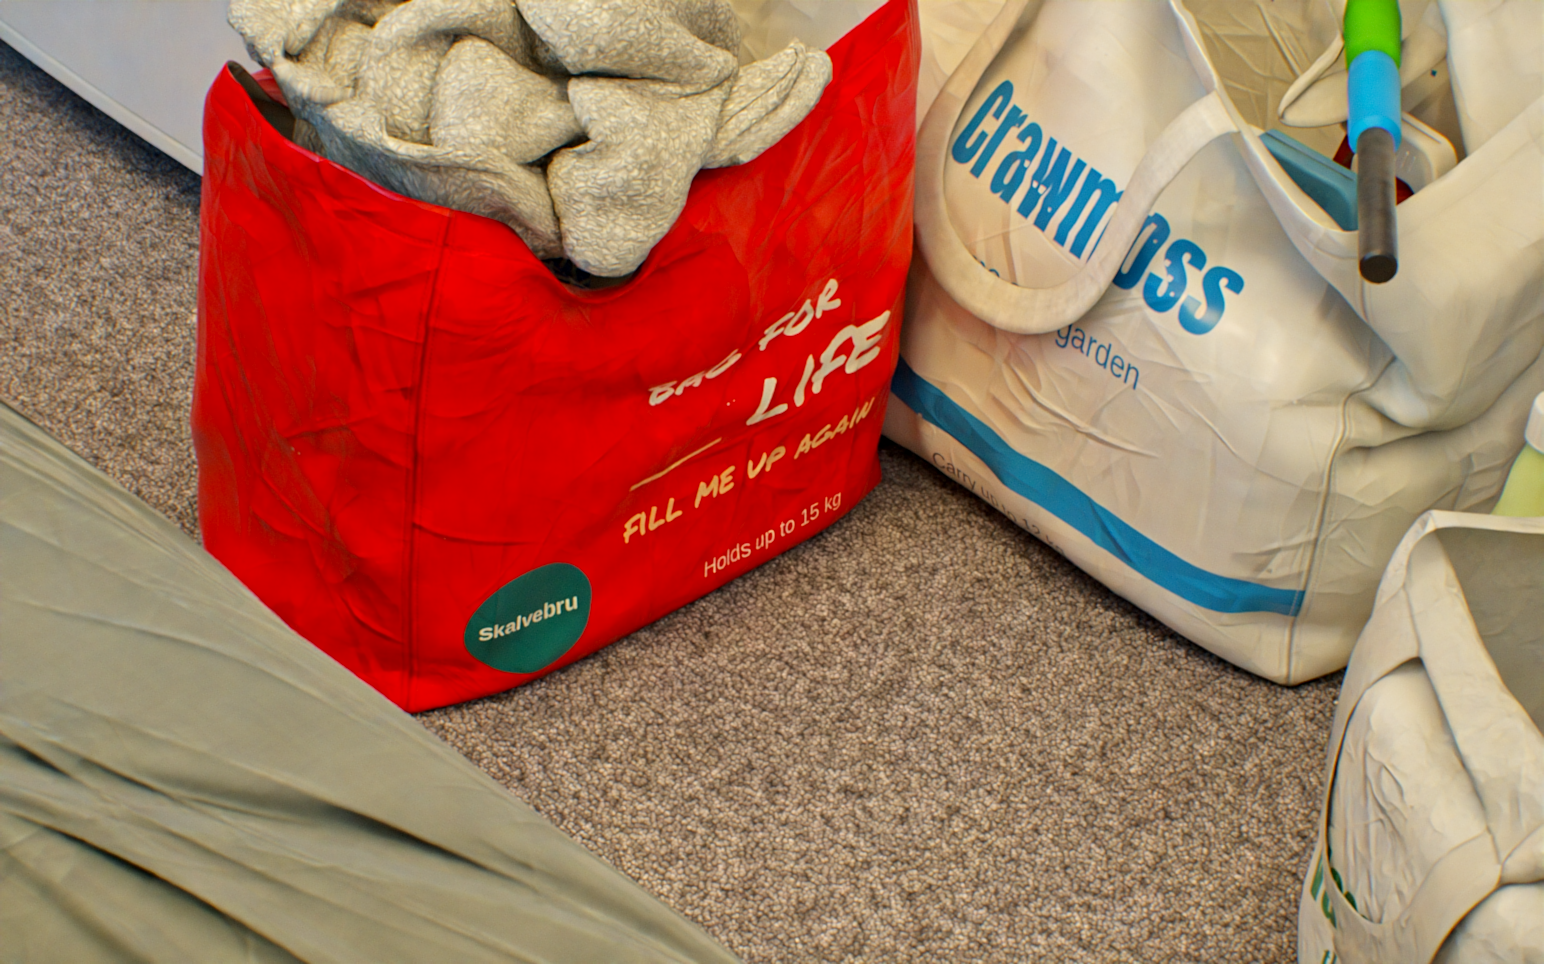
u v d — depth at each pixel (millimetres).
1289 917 2140
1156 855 2172
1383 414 2231
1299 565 2247
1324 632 2289
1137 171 2187
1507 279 2188
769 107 2106
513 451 2110
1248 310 2202
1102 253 2224
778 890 2114
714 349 2176
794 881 2122
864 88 2185
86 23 2593
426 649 2179
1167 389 2226
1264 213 2252
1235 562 2256
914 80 2235
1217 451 2215
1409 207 2197
